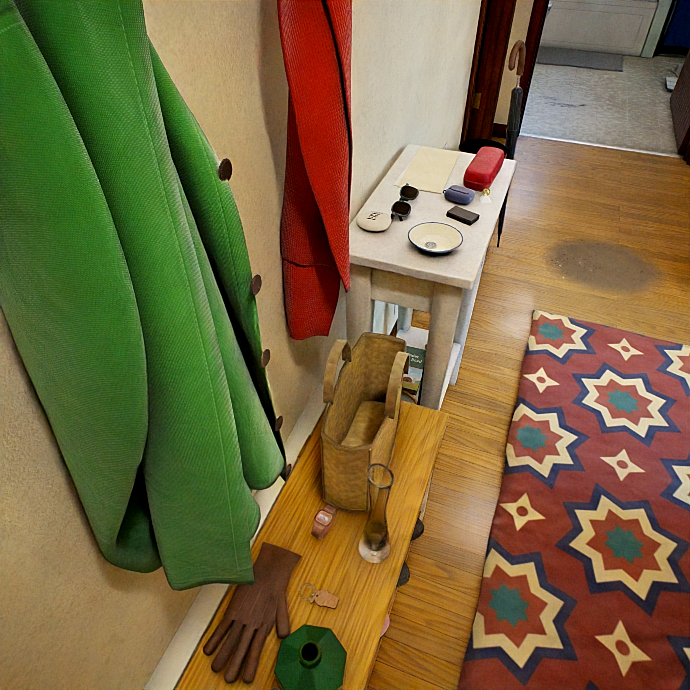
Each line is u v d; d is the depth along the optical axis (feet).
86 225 0.994
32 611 1.795
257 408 1.742
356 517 3.363
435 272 3.361
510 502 5.096
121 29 0.985
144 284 1.170
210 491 1.563
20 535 1.659
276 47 2.361
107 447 1.339
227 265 1.434
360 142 3.724
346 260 2.683
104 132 0.995
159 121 1.099
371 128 3.873
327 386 3.084
